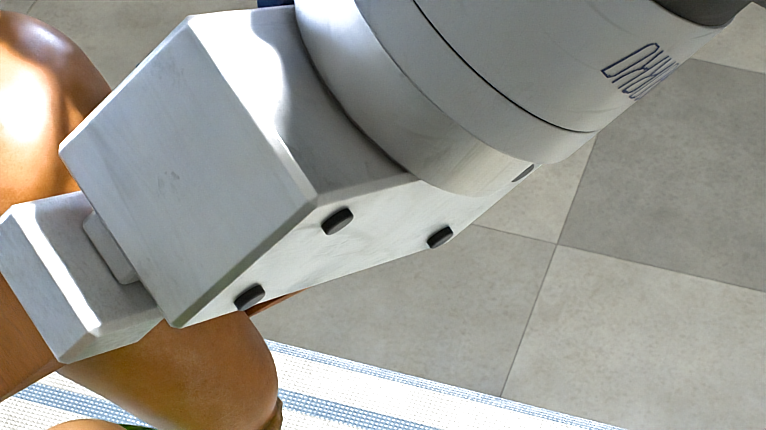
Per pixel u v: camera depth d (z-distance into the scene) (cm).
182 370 43.5
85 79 41.0
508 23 34.9
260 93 35.4
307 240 36.6
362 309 185.1
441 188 37.7
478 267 188.9
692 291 187.2
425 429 63.1
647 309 185.5
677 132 202.2
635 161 199.2
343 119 36.9
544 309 185.4
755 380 179.7
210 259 35.9
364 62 36.5
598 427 63.4
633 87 36.4
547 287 187.3
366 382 64.4
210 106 35.4
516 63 35.3
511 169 38.1
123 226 36.8
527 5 34.6
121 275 37.2
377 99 36.6
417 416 63.4
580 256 190.1
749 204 195.2
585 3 34.4
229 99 35.2
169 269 36.4
